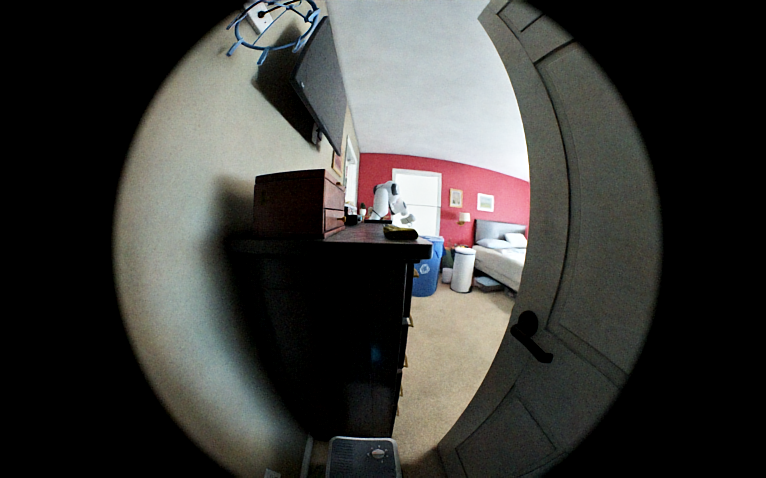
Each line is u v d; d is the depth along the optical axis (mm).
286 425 352
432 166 3376
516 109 1118
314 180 308
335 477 140
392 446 291
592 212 139
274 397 369
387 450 274
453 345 1456
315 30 216
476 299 2425
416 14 346
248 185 366
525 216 3728
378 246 314
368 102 1509
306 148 738
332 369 395
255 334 357
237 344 289
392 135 2407
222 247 284
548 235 251
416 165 3352
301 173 303
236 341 288
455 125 1862
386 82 1156
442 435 561
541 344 225
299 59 246
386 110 1683
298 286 343
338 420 454
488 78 840
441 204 3522
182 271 155
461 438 349
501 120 1439
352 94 1339
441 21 374
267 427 245
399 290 360
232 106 203
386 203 1283
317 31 220
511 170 3132
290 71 367
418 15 353
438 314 2059
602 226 118
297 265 336
